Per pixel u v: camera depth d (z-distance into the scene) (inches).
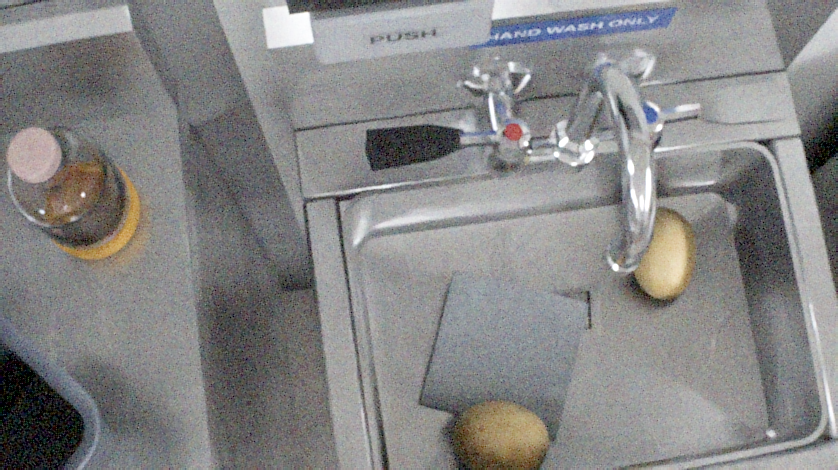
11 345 25.91
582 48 31.73
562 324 38.49
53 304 31.22
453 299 38.69
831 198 44.76
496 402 36.05
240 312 42.93
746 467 32.46
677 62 33.89
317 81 31.33
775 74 35.82
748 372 38.31
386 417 37.66
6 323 25.51
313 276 33.89
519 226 39.54
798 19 31.53
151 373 30.76
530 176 34.98
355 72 31.10
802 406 34.66
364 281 38.82
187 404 30.56
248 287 46.76
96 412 25.03
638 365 38.38
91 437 24.94
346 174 34.67
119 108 32.02
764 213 36.32
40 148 25.95
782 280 35.36
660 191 39.40
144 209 32.01
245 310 44.60
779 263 35.46
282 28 28.32
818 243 34.33
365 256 39.12
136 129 32.65
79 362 30.80
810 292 33.90
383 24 22.64
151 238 31.79
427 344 38.47
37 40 26.85
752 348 38.42
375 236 39.15
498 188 35.84
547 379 38.00
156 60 30.09
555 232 39.57
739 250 39.13
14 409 30.22
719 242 39.57
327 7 21.89
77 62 28.35
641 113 25.08
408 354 38.37
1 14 26.59
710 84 35.67
